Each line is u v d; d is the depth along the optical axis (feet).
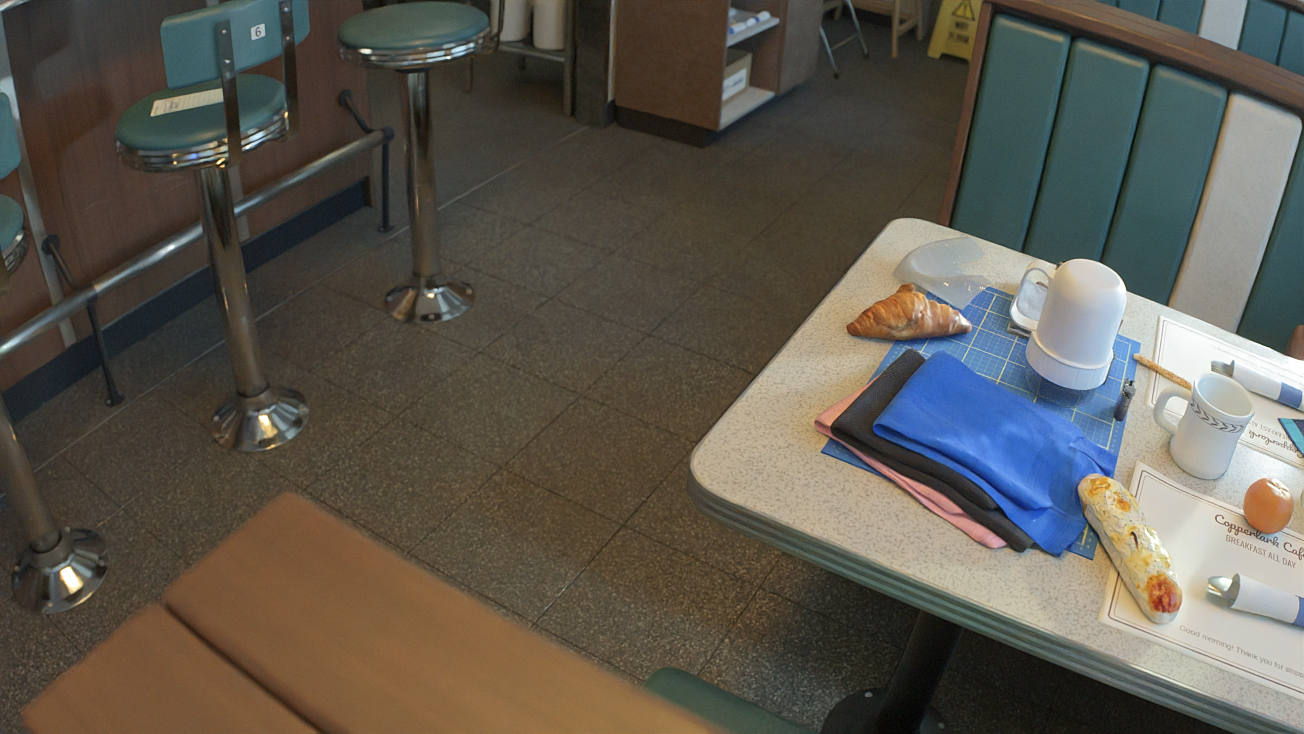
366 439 6.834
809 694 5.232
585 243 9.301
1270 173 4.584
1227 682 2.347
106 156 6.620
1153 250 5.218
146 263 6.707
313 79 8.349
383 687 1.204
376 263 8.855
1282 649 2.428
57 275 6.567
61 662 4.930
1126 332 3.875
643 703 1.212
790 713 5.123
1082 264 3.232
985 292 4.048
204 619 1.265
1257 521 2.808
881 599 5.825
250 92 5.519
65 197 6.394
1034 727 5.006
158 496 6.186
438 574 5.842
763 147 11.467
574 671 1.249
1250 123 4.532
